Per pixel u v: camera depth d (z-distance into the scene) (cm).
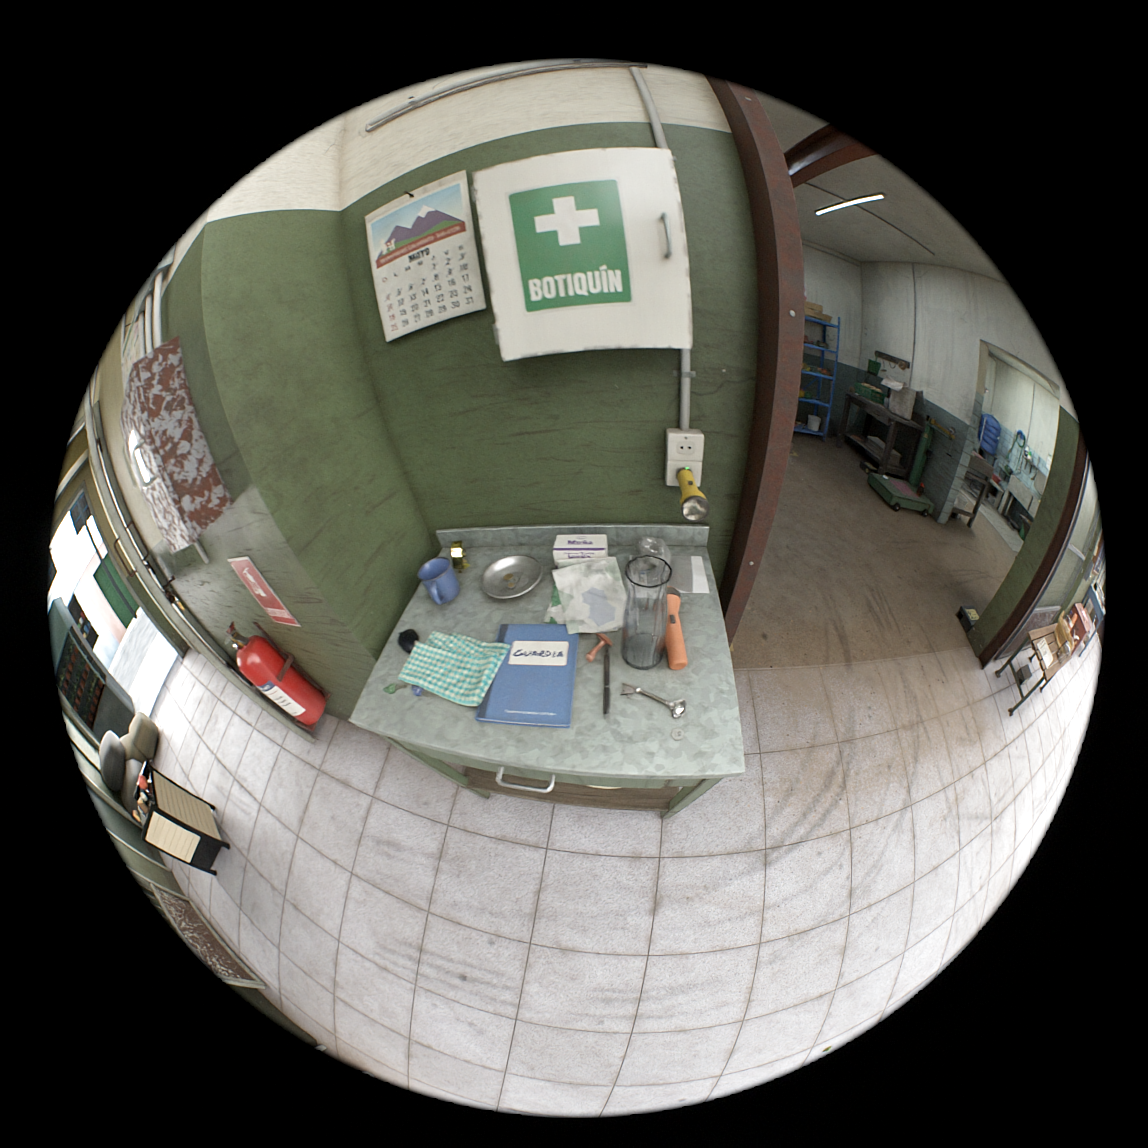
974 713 75.4
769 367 43.0
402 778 113.4
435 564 75.7
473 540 88.3
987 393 153.2
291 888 62.2
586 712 52.4
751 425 57.4
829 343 269.1
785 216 18.8
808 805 86.3
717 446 62.7
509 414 64.0
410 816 101.0
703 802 98.2
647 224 25.3
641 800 85.2
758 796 94.9
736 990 37.4
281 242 15.2
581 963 57.9
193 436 24.0
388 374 57.2
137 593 107.5
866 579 162.2
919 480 217.7
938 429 164.6
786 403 44.3
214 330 14.7
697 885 75.6
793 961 39.3
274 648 78.2
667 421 60.9
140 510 43.1
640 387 56.7
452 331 50.6
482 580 75.8
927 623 127.2
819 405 339.1
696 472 64.1
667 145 15.3
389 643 67.4
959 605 127.3
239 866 57.3
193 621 103.9
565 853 90.9
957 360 94.3
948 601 132.9
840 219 79.6
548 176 19.5
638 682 55.4
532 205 23.9
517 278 33.7
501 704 53.2
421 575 72.6
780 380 41.7
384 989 36.7
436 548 94.8
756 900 65.4
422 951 57.1
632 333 39.0
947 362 110.6
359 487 61.2
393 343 51.8
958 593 134.5
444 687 56.9
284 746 119.8
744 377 50.8
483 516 84.5
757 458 56.8
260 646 70.7
